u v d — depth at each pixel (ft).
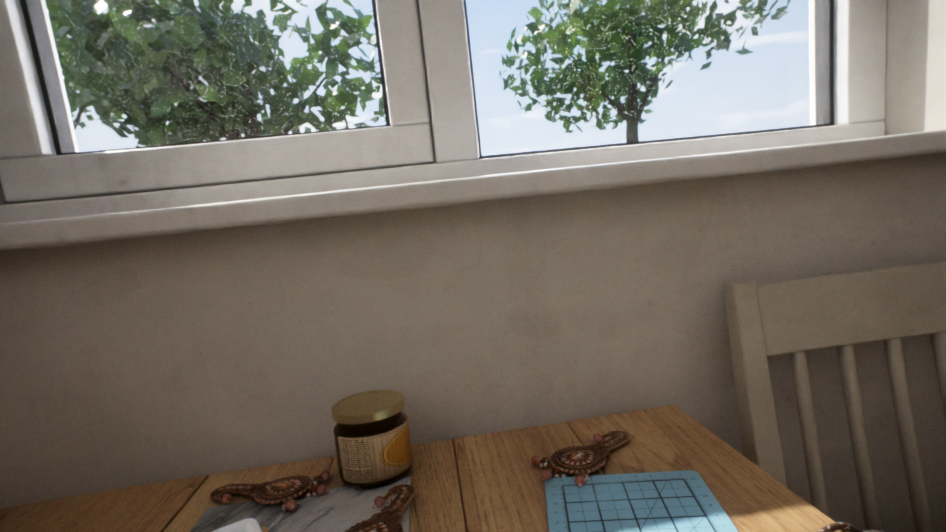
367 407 1.508
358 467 1.477
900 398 1.849
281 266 1.772
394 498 1.395
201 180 2.009
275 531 1.333
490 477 1.509
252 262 1.760
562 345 1.918
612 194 1.874
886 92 2.248
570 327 1.914
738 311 1.786
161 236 1.717
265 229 1.752
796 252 1.983
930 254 2.048
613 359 1.948
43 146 1.953
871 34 2.208
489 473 1.533
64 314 1.711
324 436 1.857
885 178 1.989
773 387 2.038
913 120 2.145
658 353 1.966
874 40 2.212
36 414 1.738
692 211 1.916
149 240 1.714
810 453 1.807
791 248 1.979
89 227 1.538
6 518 1.591
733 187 1.924
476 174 2.087
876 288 1.845
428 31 2.003
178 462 1.809
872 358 2.073
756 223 1.951
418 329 1.851
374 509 1.388
